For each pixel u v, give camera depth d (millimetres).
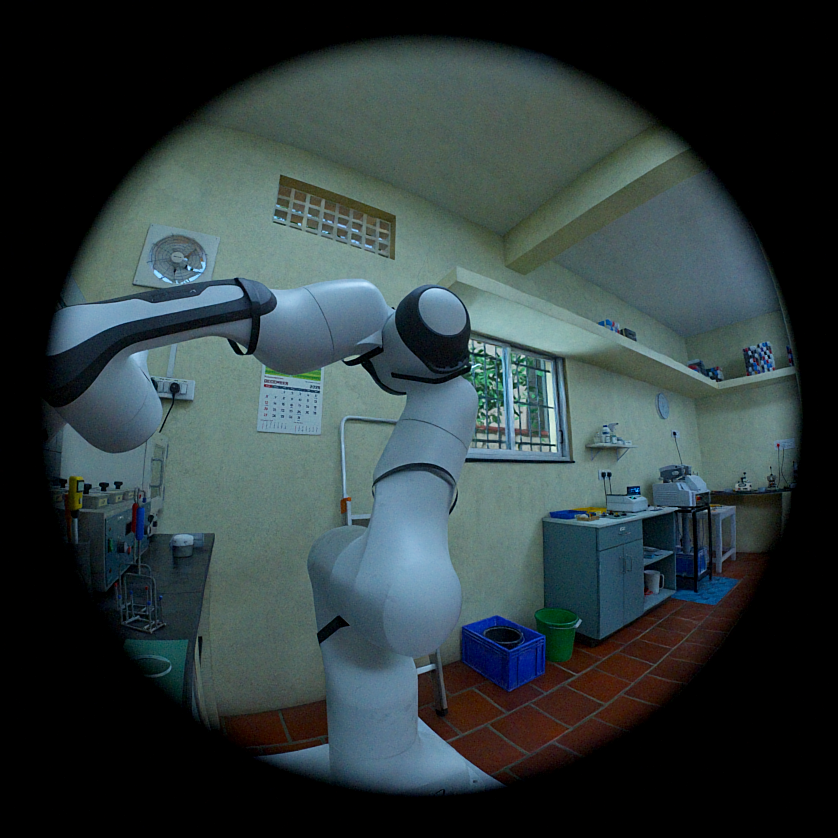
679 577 2733
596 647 1907
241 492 1441
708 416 4185
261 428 1521
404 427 434
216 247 1510
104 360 254
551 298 2856
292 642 1439
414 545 325
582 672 1649
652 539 2748
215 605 1309
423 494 380
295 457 1586
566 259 2927
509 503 2242
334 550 385
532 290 2732
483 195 2231
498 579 2099
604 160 1839
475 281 1772
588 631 1944
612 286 3330
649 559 2401
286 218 1837
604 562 1982
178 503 1305
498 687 1573
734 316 3745
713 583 2723
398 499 370
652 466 3386
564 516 2265
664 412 3688
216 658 1266
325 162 1907
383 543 331
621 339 2529
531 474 2392
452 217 2386
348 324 425
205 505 1358
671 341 4217
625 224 2420
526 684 1584
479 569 2035
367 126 1707
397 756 313
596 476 2806
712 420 4136
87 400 258
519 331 2317
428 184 2142
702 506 2983
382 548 327
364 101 1552
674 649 1725
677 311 3767
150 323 275
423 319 401
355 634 376
